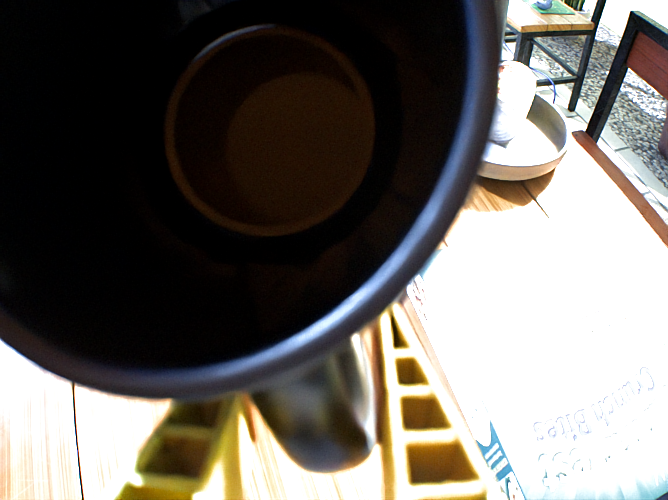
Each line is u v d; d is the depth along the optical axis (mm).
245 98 137
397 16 81
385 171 133
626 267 503
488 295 427
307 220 141
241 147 139
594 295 419
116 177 112
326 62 134
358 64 133
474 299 425
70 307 64
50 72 81
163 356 57
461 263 451
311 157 139
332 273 75
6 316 52
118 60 105
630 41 873
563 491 309
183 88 137
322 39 133
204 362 53
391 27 90
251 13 129
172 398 51
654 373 361
